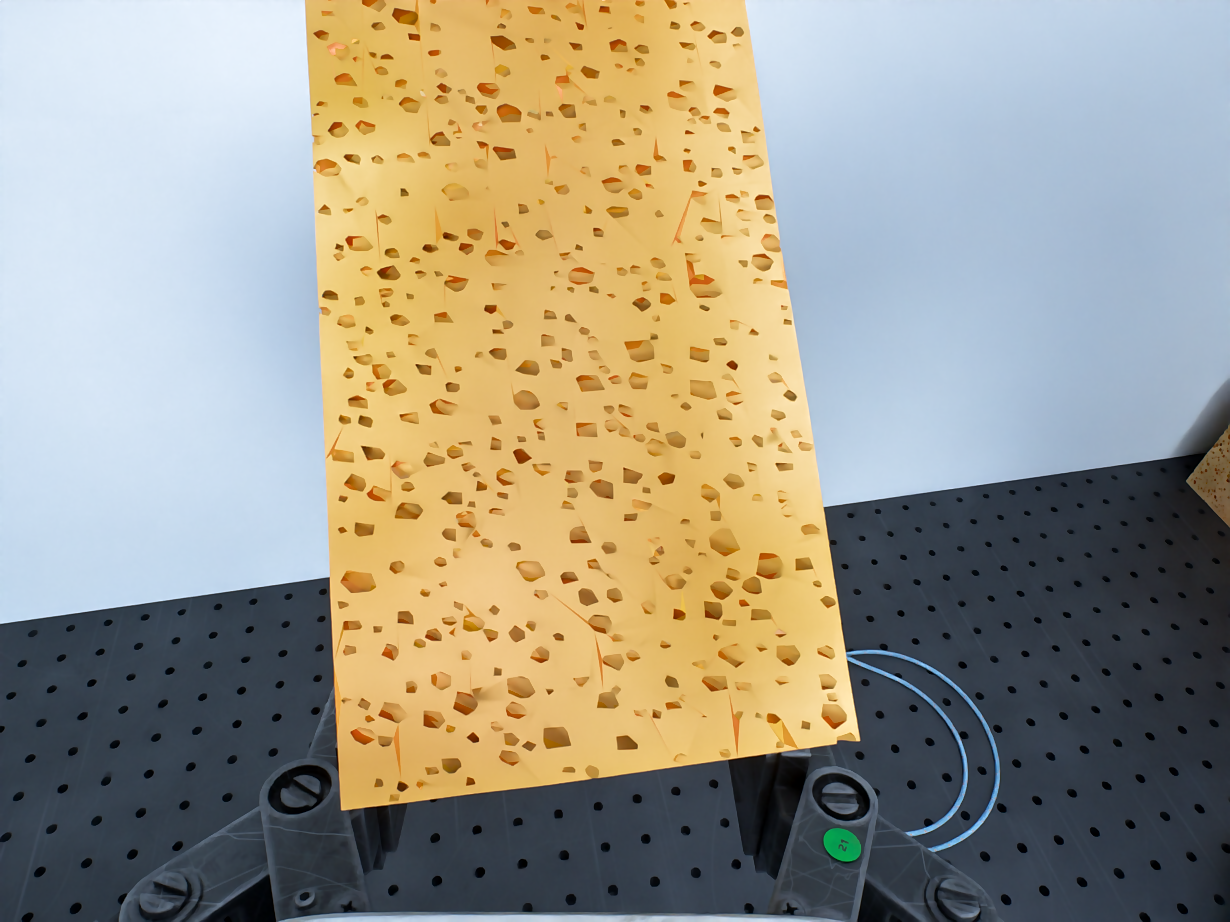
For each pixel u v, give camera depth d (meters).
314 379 0.505
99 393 0.481
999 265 0.552
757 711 0.101
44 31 0.351
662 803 0.523
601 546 0.105
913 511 0.704
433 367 0.105
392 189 0.109
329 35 0.113
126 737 0.544
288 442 0.536
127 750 0.538
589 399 0.106
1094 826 0.521
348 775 0.095
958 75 0.450
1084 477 0.738
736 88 0.117
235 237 0.432
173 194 0.410
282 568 0.620
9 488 0.517
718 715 0.100
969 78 0.452
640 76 0.116
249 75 0.379
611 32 0.117
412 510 0.103
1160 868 0.505
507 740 0.099
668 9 0.119
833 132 0.459
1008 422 0.673
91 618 0.607
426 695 0.098
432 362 0.105
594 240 0.111
